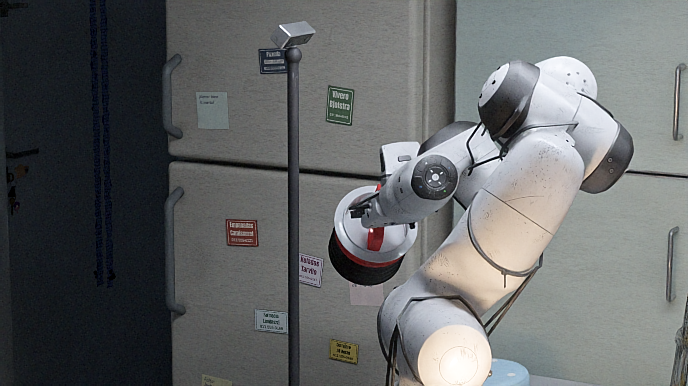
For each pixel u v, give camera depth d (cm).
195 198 332.4
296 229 250.1
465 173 243.5
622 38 291.8
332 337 321.8
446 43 314.8
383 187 251.7
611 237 299.2
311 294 322.5
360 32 307.2
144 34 528.3
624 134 207.7
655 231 294.8
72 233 504.3
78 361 513.3
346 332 319.9
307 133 316.7
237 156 325.6
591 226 300.8
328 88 312.4
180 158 554.1
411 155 253.3
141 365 544.7
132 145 528.2
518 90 203.5
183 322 339.3
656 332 298.0
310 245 320.7
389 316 204.7
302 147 317.8
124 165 525.3
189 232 334.6
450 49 316.7
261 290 328.2
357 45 308.0
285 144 319.6
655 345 298.5
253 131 322.7
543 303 308.2
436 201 238.4
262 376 331.7
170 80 325.4
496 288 200.5
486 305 205.1
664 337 297.4
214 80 325.3
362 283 282.1
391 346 200.0
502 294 203.4
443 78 315.1
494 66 305.0
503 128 203.4
